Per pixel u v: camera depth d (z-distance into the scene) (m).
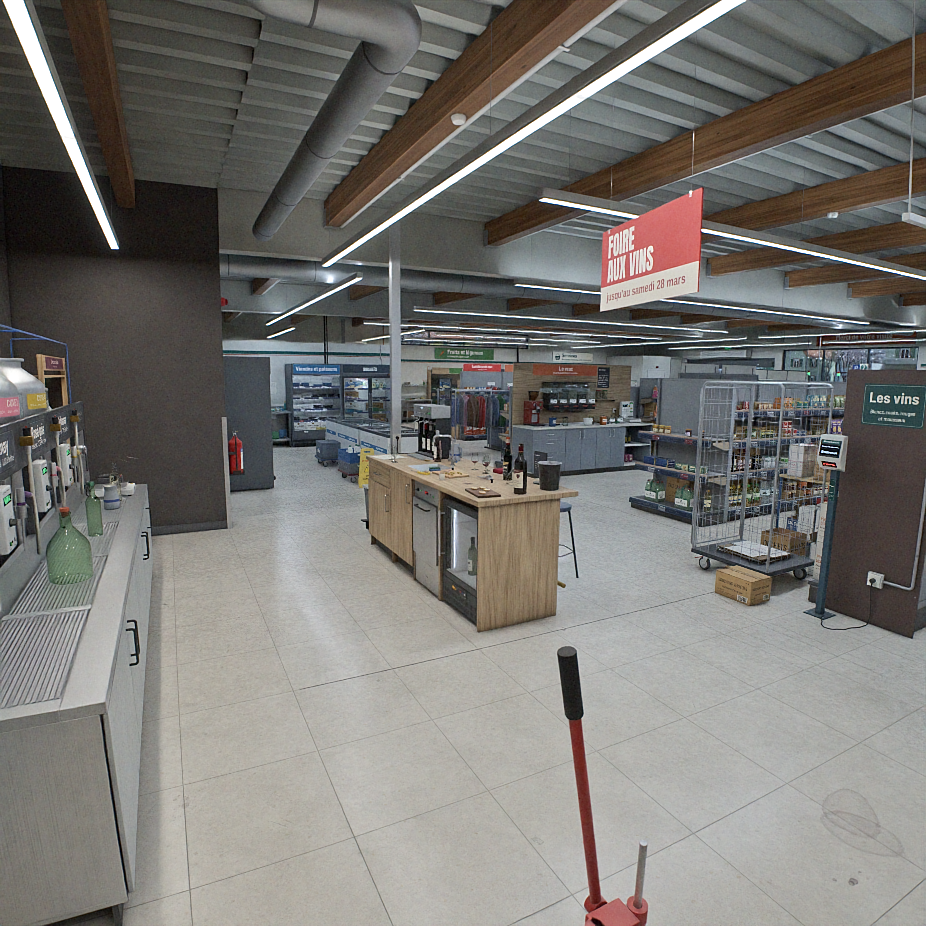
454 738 2.839
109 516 3.865
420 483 4.827
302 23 2.200
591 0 2.525
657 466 7.555
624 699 3.194
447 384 12.849
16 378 3.559
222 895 1.909
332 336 20.352
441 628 4.105
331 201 6.367
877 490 4.057
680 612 4.398
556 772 2.588
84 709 1.634
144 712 2.990
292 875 2.006
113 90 3.369
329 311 13.224
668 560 5.664
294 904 1.887
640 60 2.148
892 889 1.907
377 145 4.955
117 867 1.729
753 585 4.499
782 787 2.461
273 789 2.449
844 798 2.376
